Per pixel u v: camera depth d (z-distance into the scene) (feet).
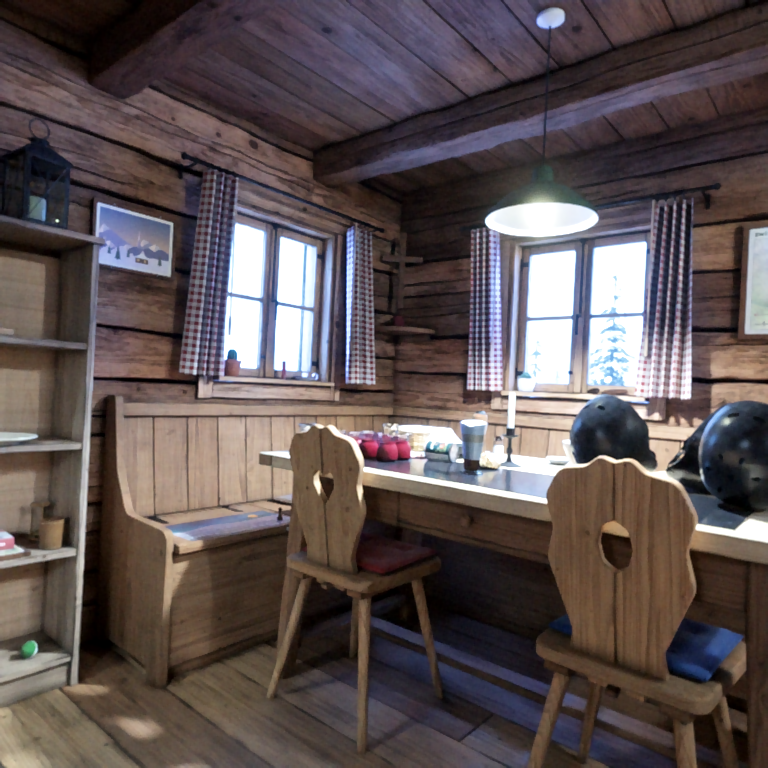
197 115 7.831
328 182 9.576
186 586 6.240
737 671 3.915
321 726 5.501
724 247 7.690
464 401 10.244
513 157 9.376
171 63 6.214
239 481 8.308
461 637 7.661
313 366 9.940
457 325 10.397
